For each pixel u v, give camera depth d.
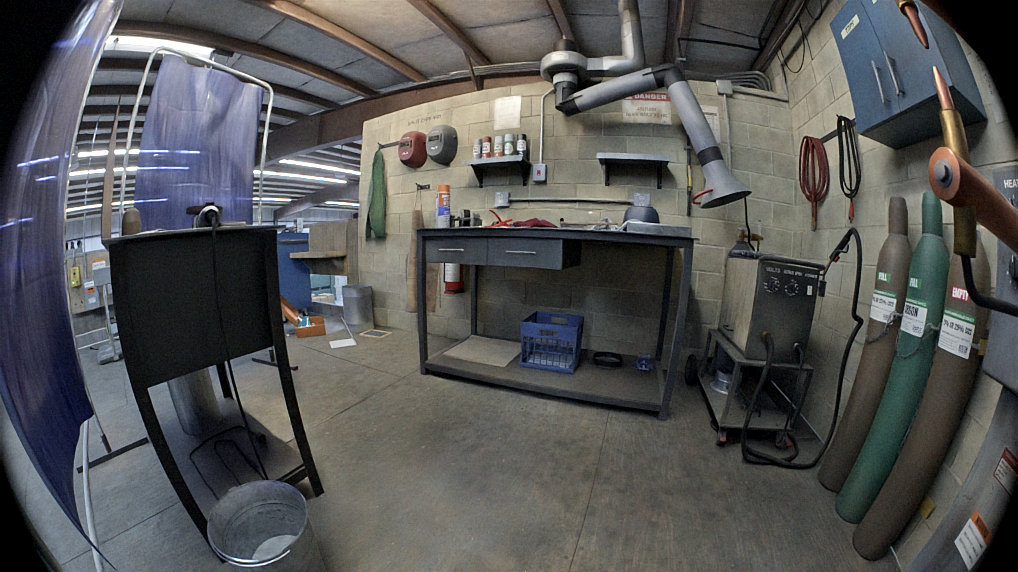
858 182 0.783
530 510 0.896
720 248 1.792
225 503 0.463
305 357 2.030
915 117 0.266
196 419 0.760
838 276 1.073
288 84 2.935
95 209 4.496
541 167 2.073
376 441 1.202
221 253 0.565
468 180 2.355
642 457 1.151
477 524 0.828
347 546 0.669
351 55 2.494
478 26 2.123
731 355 1.160
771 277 0.994
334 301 19.171
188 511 0.398
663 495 0.923
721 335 1.449
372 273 2.904
